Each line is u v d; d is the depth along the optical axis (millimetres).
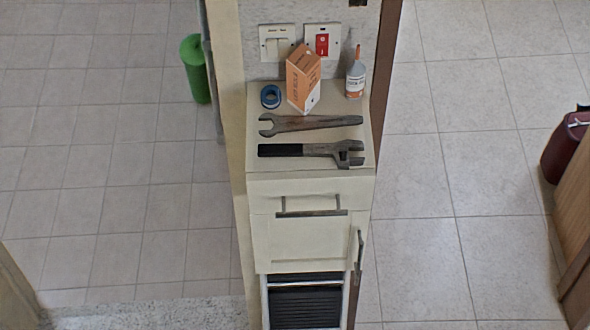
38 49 3109
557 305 2393
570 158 2534
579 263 2246
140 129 2844
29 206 2627
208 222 2580
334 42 1270
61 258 2497
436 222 2579
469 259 2490
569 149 2509
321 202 1277
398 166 2731
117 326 2334
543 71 3027
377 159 1558
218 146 2792
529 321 2357
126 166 2733
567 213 2460
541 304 2394
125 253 2506
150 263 2481
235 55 1288
